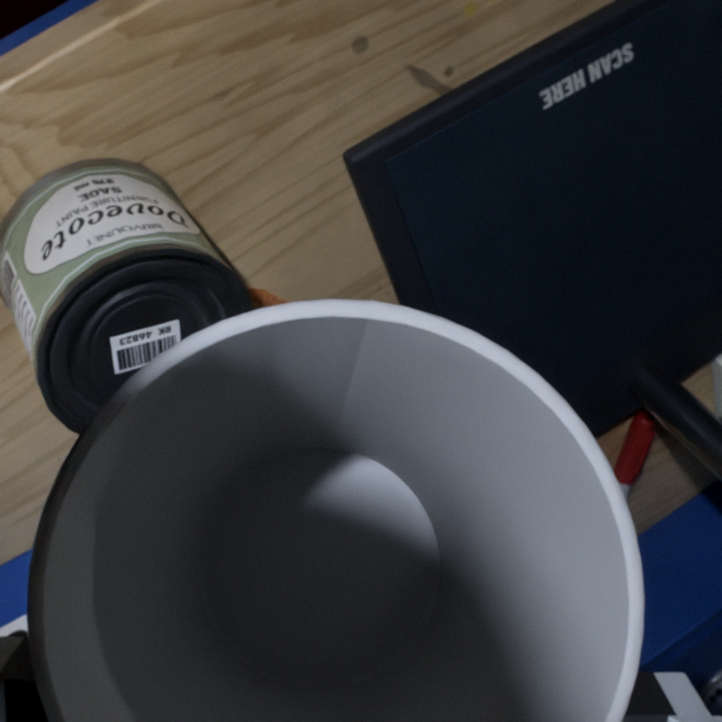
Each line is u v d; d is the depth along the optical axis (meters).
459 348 0.149
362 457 0.248
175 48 0.462
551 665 0.167
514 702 0.174
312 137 0.516
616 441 0.754
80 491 0.147
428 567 0.246
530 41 0.540
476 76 0.535
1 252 0.468
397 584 0.246
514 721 0.169
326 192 0.537
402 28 0.505
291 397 0.193
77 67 0.447
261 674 0.241
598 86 0.557
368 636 0.244
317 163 0.526
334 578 0.245
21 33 0.528
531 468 0.168
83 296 0.413
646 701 0.151
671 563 0.808
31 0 1.041
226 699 0.210
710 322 0.709
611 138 0.580
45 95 0.447
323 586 0.245
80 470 0.143
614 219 0.615
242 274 0.542
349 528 0.247
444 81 0.531
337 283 0.571
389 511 0.247
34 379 0.521
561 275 0.620
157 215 0.443
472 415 0.173
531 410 0.152
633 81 0.565
